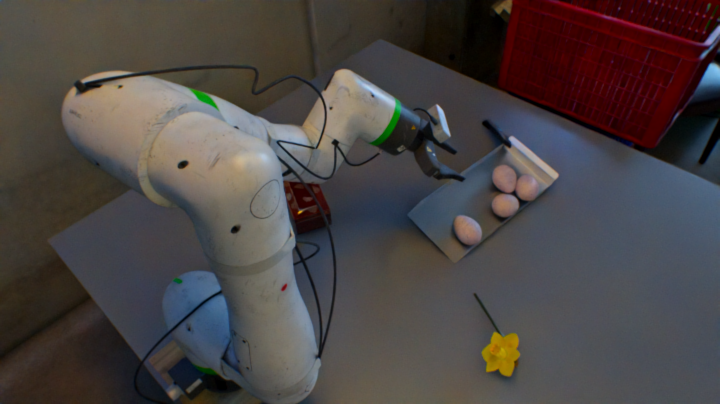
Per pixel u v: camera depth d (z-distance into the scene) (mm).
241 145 468
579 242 1174
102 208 1327
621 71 1534
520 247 1172
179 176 474
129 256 1212
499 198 1197
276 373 690
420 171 1364
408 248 1187
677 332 1008
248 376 712
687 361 966
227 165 455
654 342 996
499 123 1487
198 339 790
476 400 936
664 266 1117
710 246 1147
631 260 1132
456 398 940
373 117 910
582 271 1119
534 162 1299
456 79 1653
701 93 2156
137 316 1096
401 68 1714
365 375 980
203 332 786
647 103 1538
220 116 555
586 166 1345
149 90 523
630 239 1172
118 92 521
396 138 946
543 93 1777
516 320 1044
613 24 1465
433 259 1161
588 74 1616
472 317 1054
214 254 524
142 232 1262
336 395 955
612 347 993
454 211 1229
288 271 593
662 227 1192
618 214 1226
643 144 1616
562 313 1050
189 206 483
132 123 494
